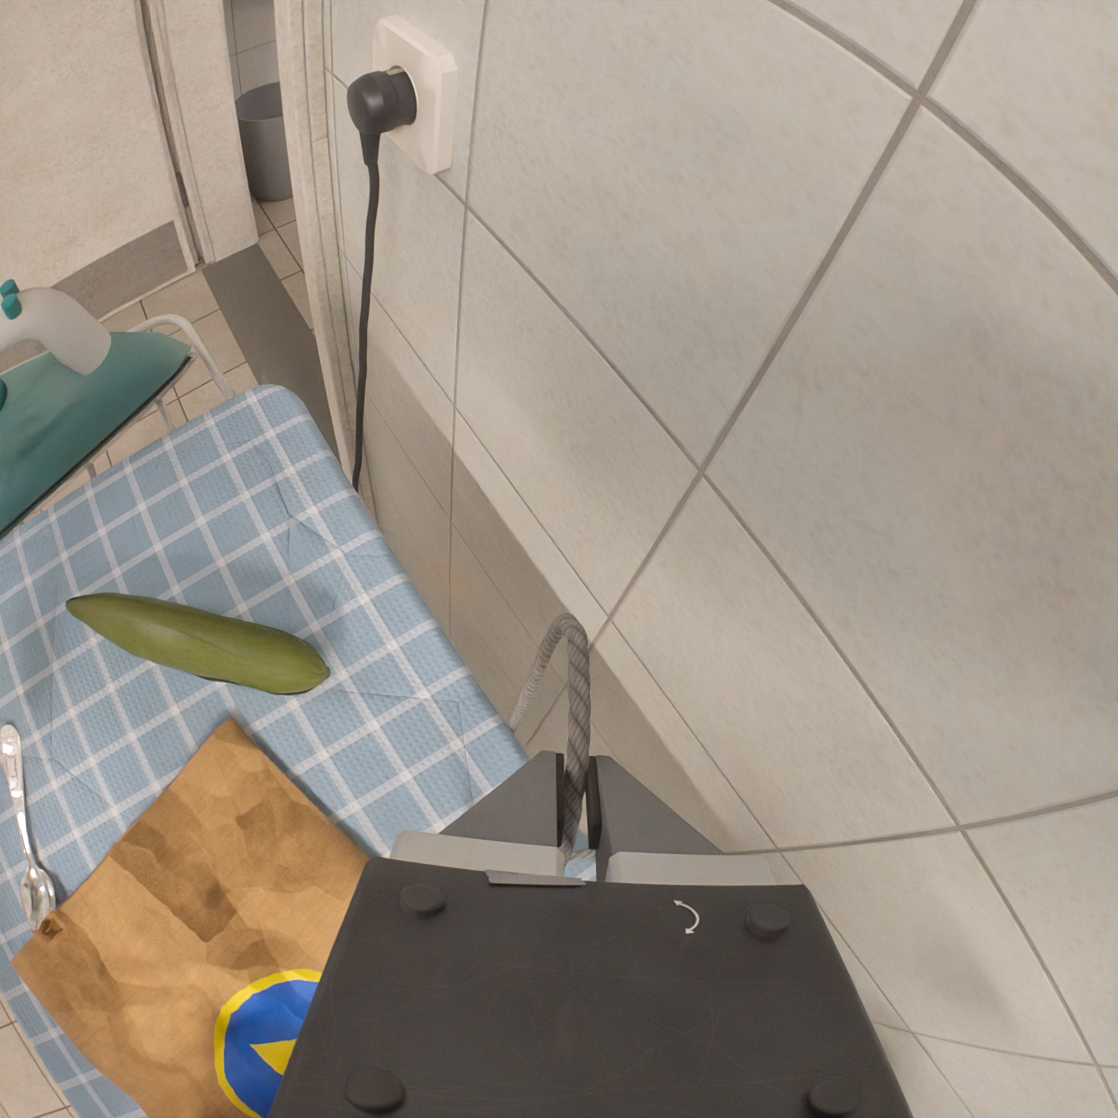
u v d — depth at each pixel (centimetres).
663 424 32.5
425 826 35.4
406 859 10.6
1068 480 16.0
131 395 42.1
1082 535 16.3
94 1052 25.1
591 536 45.6
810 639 30.9
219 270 156.4
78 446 40.2
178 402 140.6
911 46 12.8
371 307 60.6
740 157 20.1
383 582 40.3
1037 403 15.9
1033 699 20.4
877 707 28.7
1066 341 14.1
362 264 56.9
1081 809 19.8
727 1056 6.4
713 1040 6.6
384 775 36.1
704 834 56.2
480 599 79.1
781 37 15.8
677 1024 6.9
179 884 31.4
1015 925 25.5
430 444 65.7
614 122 23.8
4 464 35.7
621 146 24.3
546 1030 6.7
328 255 60.3
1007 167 12.9
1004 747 22.6
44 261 118.8
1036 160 12.1
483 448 54.2
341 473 42.9
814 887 42.9
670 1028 6.9
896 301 18.4
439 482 69.5
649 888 9.7
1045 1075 26.4
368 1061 5.9
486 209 35.2
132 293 146.0
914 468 21.1
